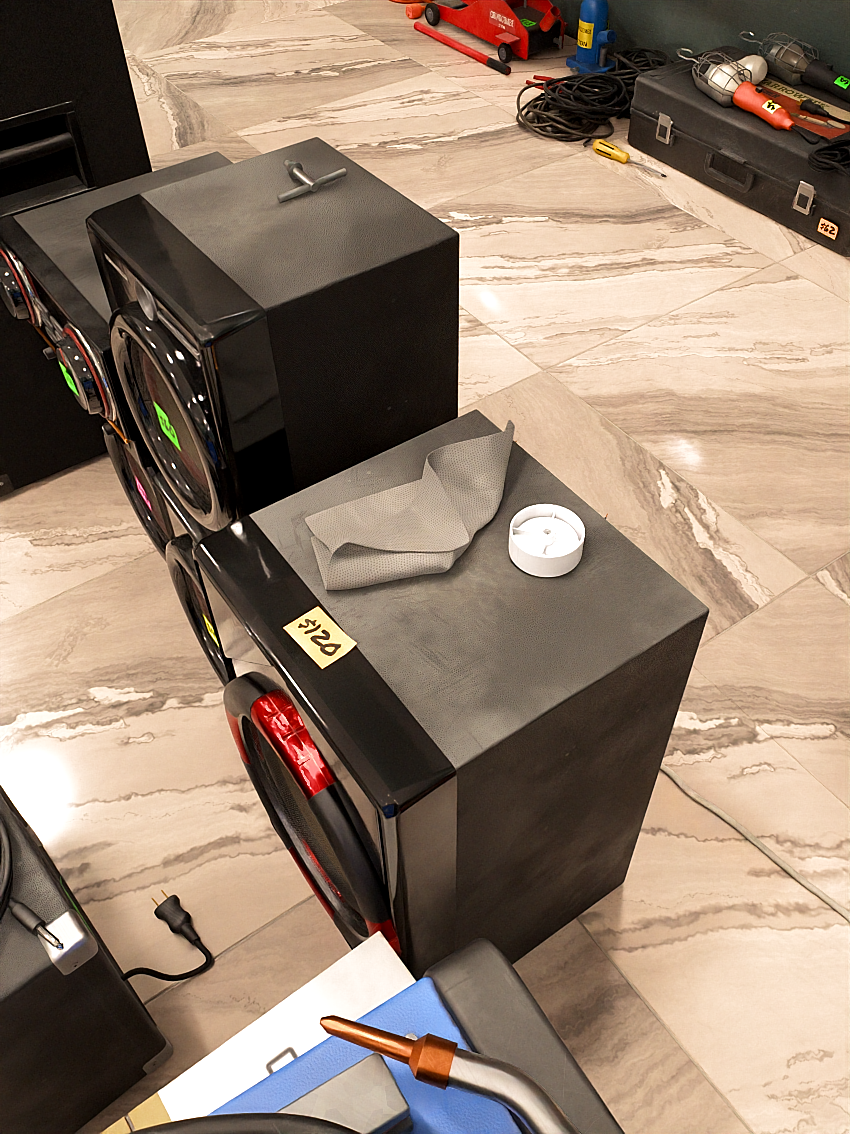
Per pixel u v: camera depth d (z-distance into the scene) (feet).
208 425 2.647
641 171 7.245
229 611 2.520
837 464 5.075
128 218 2.751
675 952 3.427
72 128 4.084
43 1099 2.787
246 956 3.454
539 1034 1.343
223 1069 2.269
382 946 2.450
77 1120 3.013
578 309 6.072
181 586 3.945
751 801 3.807
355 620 2.398
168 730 4.089
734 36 7.556
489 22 8.693
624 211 6.861
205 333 2.392
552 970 3.396
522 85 8.316
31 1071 2.649
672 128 7.076
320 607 2.424
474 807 2.310
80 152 4.163
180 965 3.439
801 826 3.732
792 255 6.433
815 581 4.548
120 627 4.466
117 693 4.221
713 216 6.785
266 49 8.981
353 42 9.042
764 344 5.783
